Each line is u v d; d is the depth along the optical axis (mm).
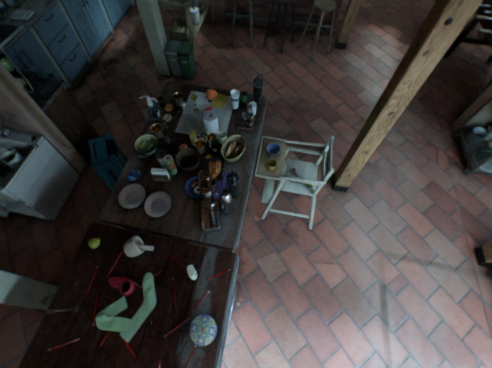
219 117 2416
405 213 2786
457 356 2153
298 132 3340
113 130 3349
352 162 2474
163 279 1694
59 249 2586
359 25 4542
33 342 1519
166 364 1469
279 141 2307
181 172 2118
